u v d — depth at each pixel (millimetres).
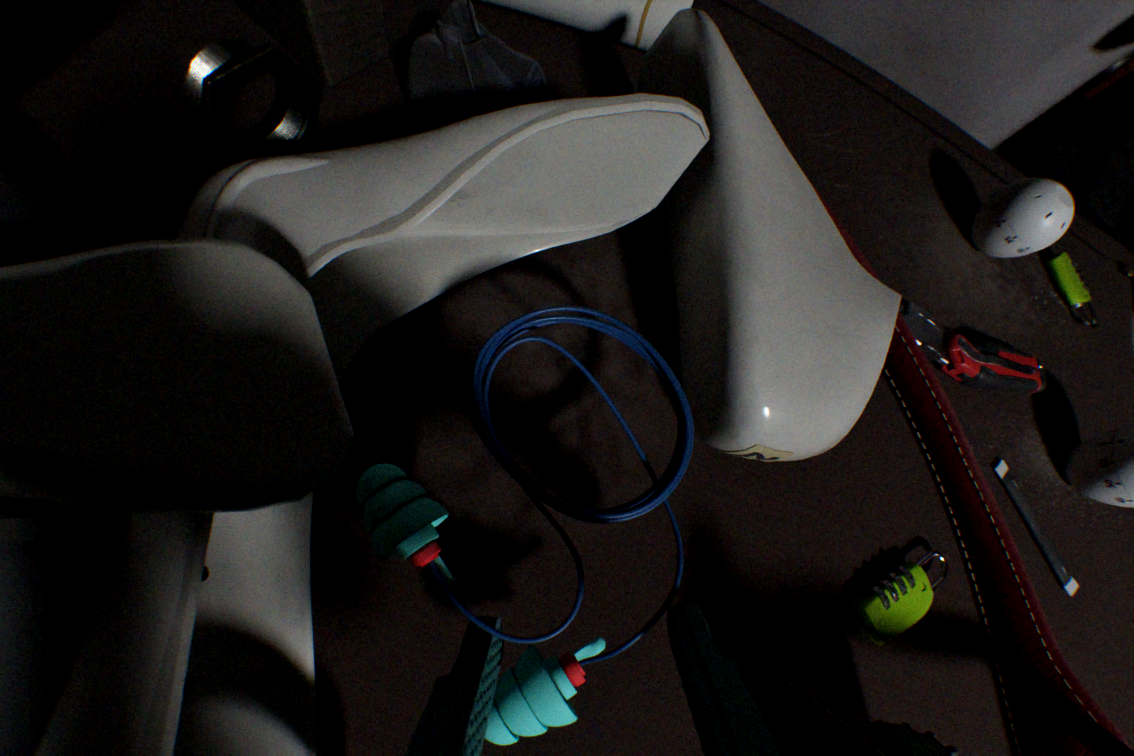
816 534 241
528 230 237
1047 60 578
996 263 338
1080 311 336
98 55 233
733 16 352
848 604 234
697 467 238
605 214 226
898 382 270
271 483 111
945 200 344
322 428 117
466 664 134
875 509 253
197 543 120
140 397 110
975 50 631
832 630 229
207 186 171
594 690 200
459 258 231
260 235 159
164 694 101
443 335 231
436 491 211
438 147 160
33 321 111
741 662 208
